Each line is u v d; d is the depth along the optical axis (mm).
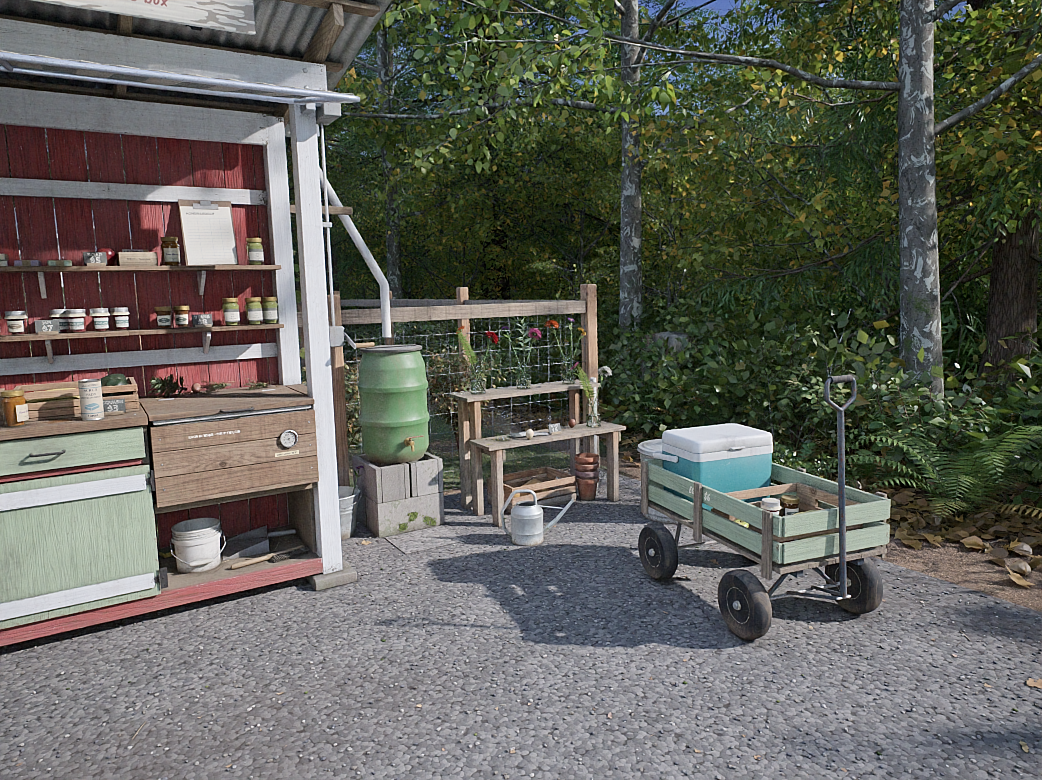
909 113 5151
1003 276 7730
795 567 2551
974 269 8914
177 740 2182
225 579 3064
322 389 3199
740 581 2657
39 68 2398
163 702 2386
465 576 3342
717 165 8391
